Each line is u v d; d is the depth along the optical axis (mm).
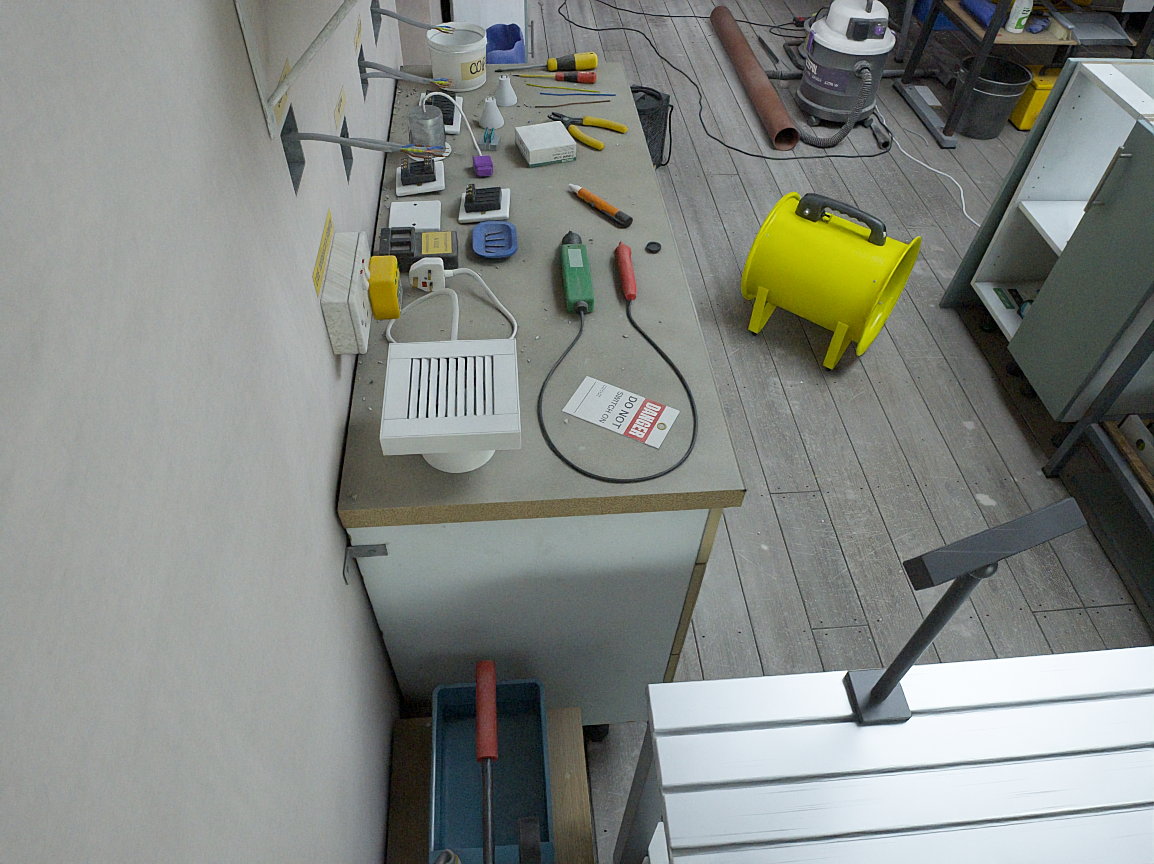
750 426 2273
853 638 1836
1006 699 909
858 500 2104
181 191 534
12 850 322
